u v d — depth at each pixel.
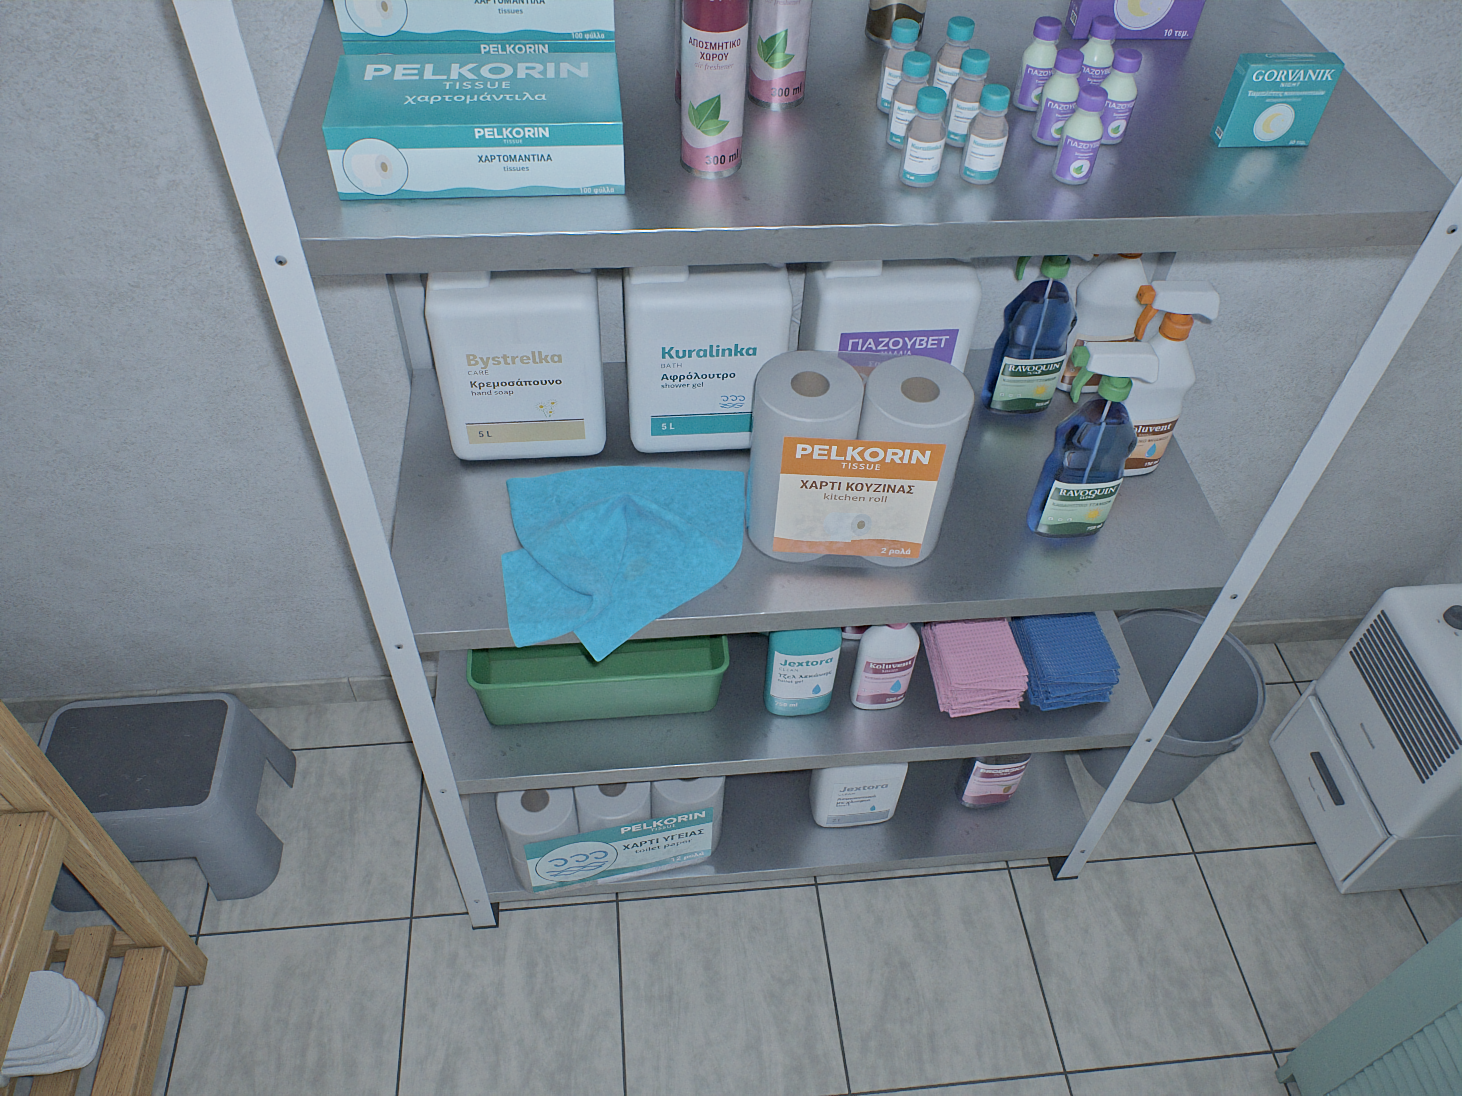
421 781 2.000
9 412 1.528
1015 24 1.157
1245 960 1.848
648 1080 1.692
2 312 1.411
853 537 1.294
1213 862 1.959
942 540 1.367
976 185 0.956
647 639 1.608
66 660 1.933
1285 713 2.167
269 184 0.829
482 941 1.818
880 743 1.552
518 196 0.918
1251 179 0.980
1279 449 1.851
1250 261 1.555
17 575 1.765
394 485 1.704
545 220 0.897
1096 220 0.932
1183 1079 1.723
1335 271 1.584
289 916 1.832
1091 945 1.854
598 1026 1.739
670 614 1.278
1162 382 1.333
